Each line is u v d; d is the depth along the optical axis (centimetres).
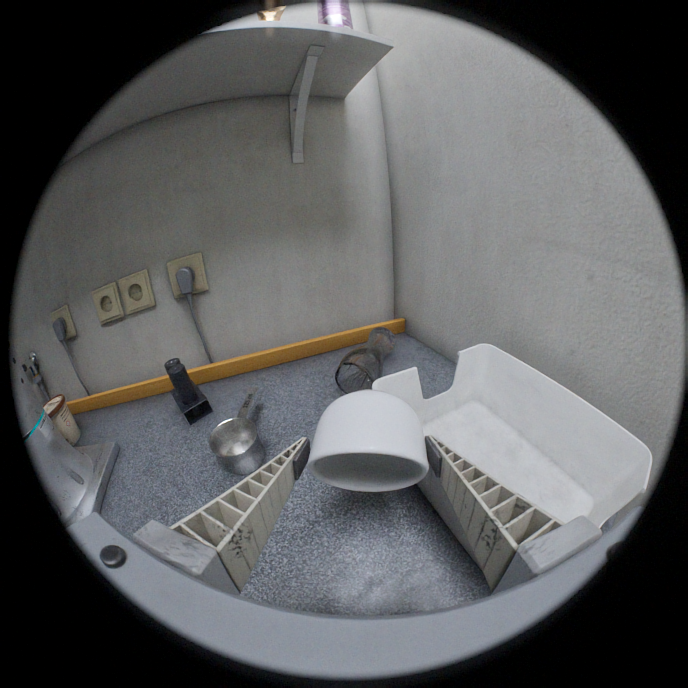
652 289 8.4
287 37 11.9
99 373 34.2
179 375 29.6
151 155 24.2
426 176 36.0
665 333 7.4
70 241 21.0
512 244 25.7
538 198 19.1
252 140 32.3
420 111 28.9
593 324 16.9
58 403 18.4
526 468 19.6
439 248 40.0
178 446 26.7
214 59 12.2
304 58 17.8
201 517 5.3
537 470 18.8
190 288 37.0
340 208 45.8
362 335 53.5
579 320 18.8
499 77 12.5
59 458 10.5
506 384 26.9
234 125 29.1
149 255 33.0
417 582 11.8
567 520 11.5
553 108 9.8
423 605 9.5
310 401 36.7
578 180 12.8
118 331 34.5
